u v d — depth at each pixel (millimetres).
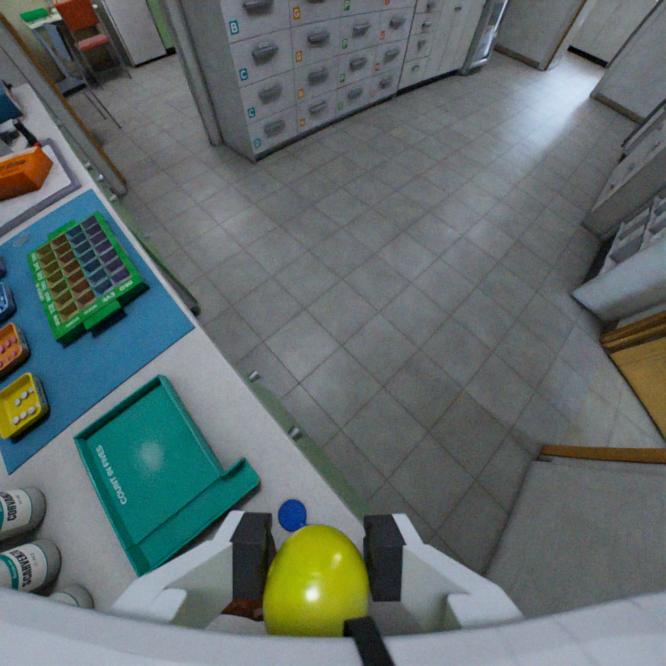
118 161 2003
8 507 237
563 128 2338
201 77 1594
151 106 2406
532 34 2864
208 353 364
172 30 1308
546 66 3071
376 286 1463
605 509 654
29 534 266
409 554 57
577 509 743
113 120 2153
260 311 1400
